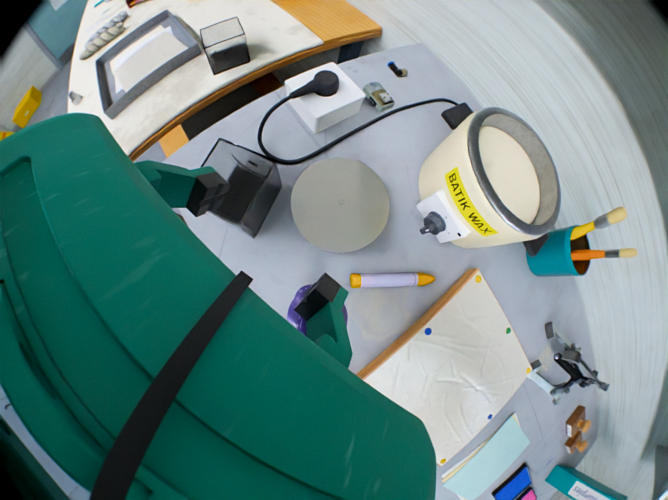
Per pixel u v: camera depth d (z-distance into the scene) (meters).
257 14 0.357
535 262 0.357
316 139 0.324
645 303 0.236
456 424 0.313
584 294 0.400
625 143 0.174
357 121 0.336
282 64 0.383
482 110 0.221
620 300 0.302
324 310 0.101
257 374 0.052
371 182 0.315
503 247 0.368
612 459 0.360
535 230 0.222
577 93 0.203
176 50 0.316
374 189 0.315
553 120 0.276
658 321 0.205
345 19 0.392
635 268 0.245
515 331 0.367
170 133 0.899
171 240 0.056
